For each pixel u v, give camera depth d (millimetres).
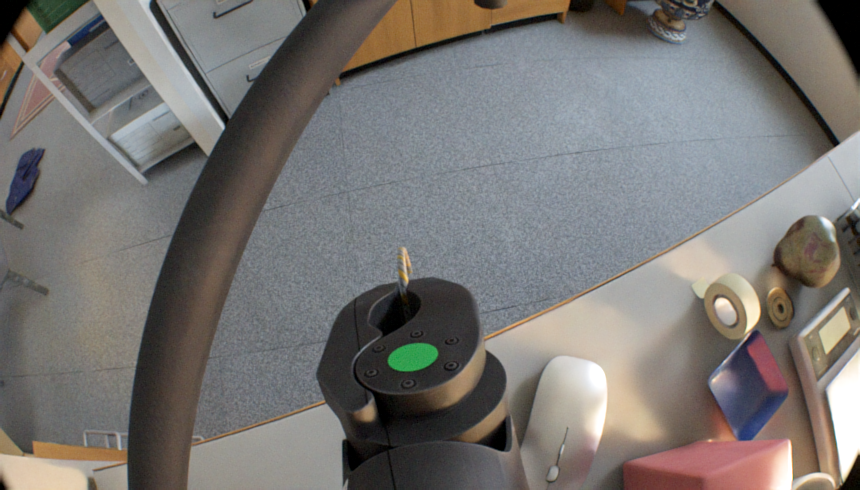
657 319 321
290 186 1463
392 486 107
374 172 1455
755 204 352
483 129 1491
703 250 339
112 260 1426
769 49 1574
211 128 1437
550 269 1284
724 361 281
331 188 1445
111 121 1298
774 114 1475
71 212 1556
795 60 1419
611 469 281
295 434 310
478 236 1340
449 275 1301
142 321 1319
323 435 309
